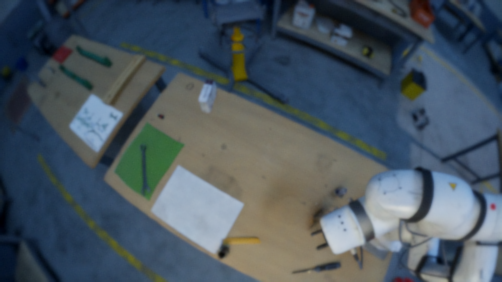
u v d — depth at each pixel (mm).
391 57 1790
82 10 2461
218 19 1069
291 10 1932
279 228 625
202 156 703
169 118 753
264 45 2009
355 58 1737
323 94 1803
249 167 698
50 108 750
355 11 1308
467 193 166
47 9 1428
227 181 675
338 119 1711
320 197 669
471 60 2532
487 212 154
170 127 739
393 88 1913
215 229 609
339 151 736
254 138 739
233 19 1076
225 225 616
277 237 614
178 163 689
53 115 735
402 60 1446
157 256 1222
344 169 710
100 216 1282
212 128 746
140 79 823
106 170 1428
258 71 1863
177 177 665
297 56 1971
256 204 652
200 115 764
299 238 615
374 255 593
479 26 1819
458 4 1954
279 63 1917
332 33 1817
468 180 1546
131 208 1335
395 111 1795
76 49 849
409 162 1592
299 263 583
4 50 1440
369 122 1721
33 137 1389
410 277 1199
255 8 1129
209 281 1188
